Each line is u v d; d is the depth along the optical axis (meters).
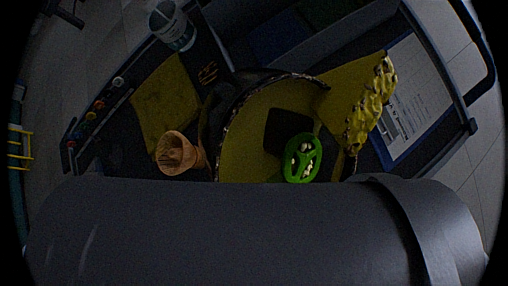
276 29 0.403
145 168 0.467
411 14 0.337
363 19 0.320
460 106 0.304
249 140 0.115
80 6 2.234
